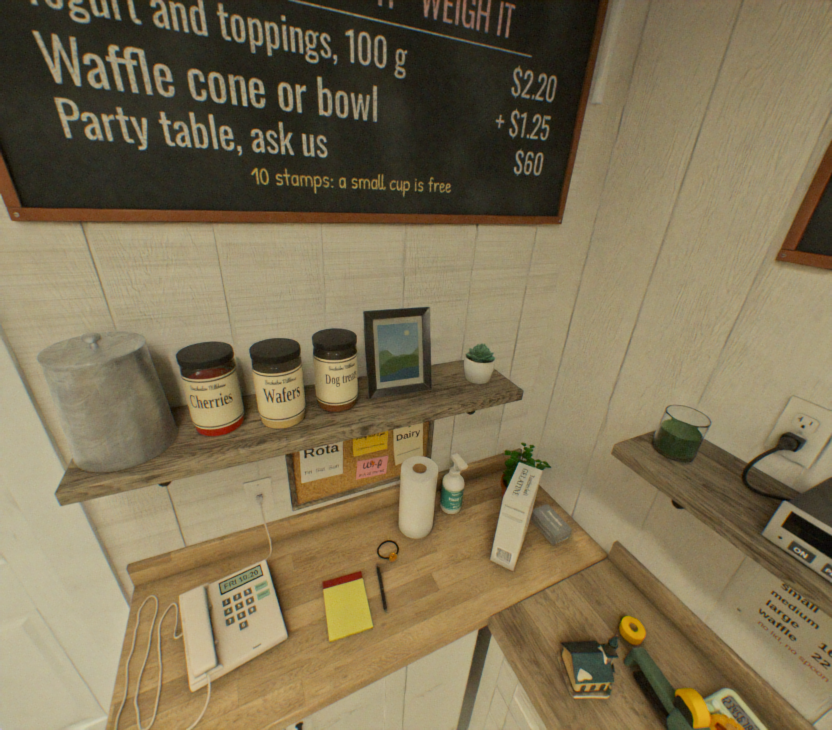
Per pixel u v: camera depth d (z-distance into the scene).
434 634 0.913
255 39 0.638
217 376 0.754
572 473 1.234
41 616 1.005
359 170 0.794
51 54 0.551
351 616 0.932
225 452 0.717
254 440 0.753
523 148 0.931
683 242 0.830
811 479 0.691
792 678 0.762
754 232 0.715
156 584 0.984
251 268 0.791
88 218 0.638
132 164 0.639
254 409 0.849
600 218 1.008
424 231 0.920
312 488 1.097
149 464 0.678
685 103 0.789
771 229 0.692
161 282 0.733
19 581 0.938
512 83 0.852
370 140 0.778
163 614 0.916
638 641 0.912
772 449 0.669
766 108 0.674
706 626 0.898
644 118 0.868
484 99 0.841
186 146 0.658
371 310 0.874
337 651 0.870
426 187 0.870
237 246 0.763
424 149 0.832
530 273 1.118
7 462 0.736
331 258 0.852
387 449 1.157
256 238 0.771
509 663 0.897
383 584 1.018
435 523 1.207
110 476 0.647
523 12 0.799
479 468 1.382
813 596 0.540
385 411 0.871
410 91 0.771
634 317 0.960
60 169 0.605
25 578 0.940
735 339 0.768
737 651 0.850
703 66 0.751
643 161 0.884
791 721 0.758
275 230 0.780
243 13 0.618
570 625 0.950
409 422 0.870
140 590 0.968
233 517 1.038
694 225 0.806
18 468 0.749
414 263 0.945
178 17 0.589
